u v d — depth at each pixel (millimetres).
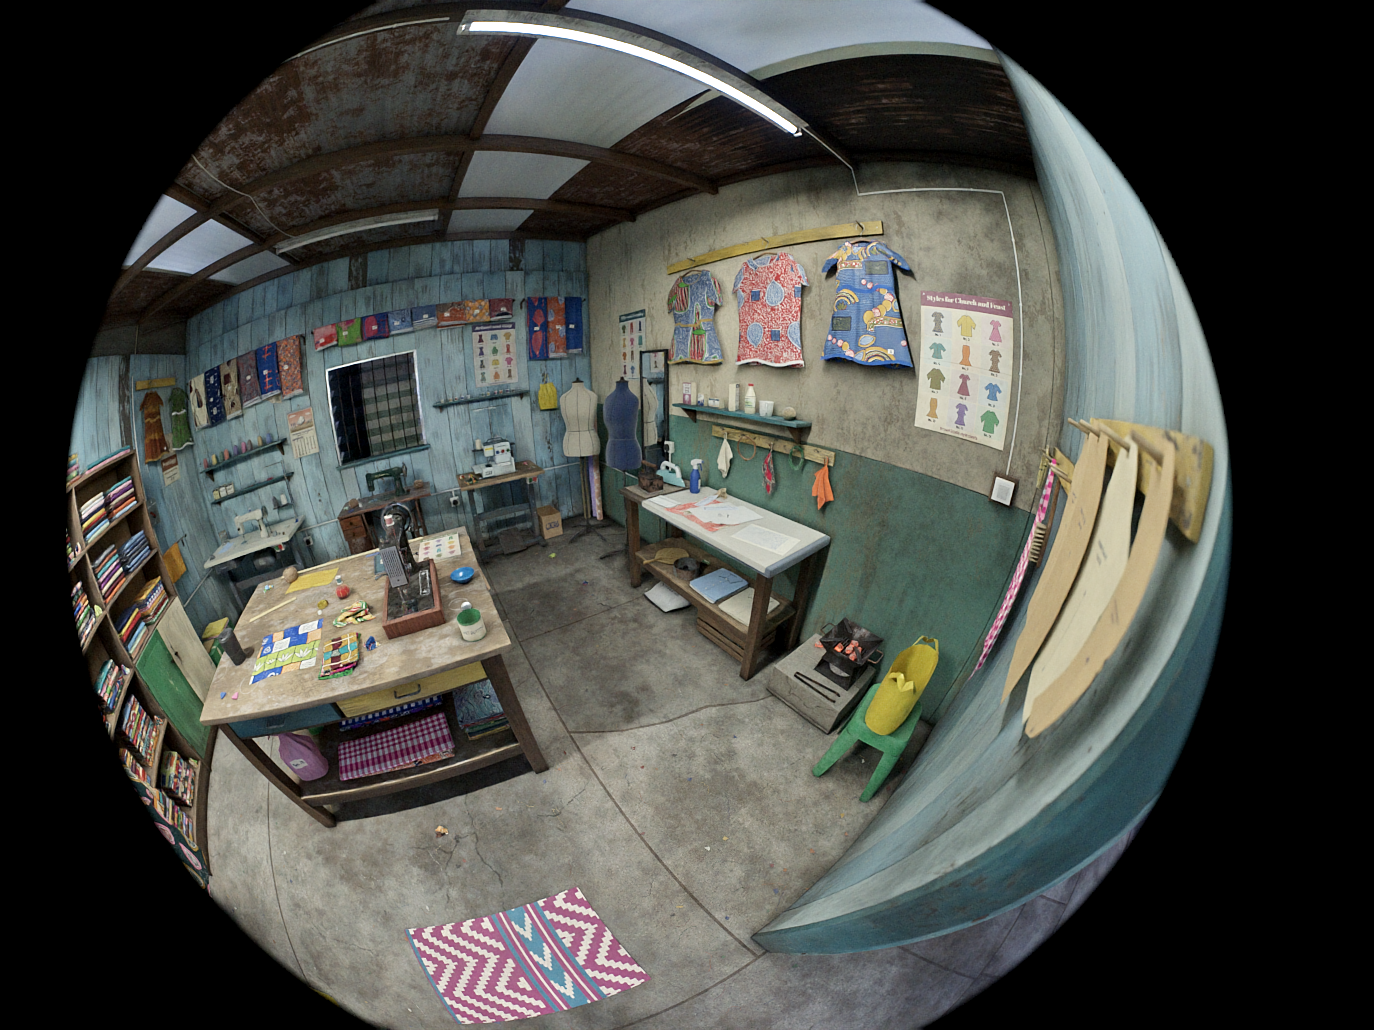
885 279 1092
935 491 1243
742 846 997
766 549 1659
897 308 1111
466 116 707
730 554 1690
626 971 487
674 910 751
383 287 2168
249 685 595
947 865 175
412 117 569
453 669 975
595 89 685
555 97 708
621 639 2245
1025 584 750
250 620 876
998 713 424
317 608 1058
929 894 153
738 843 1012
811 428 1730
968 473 1092
